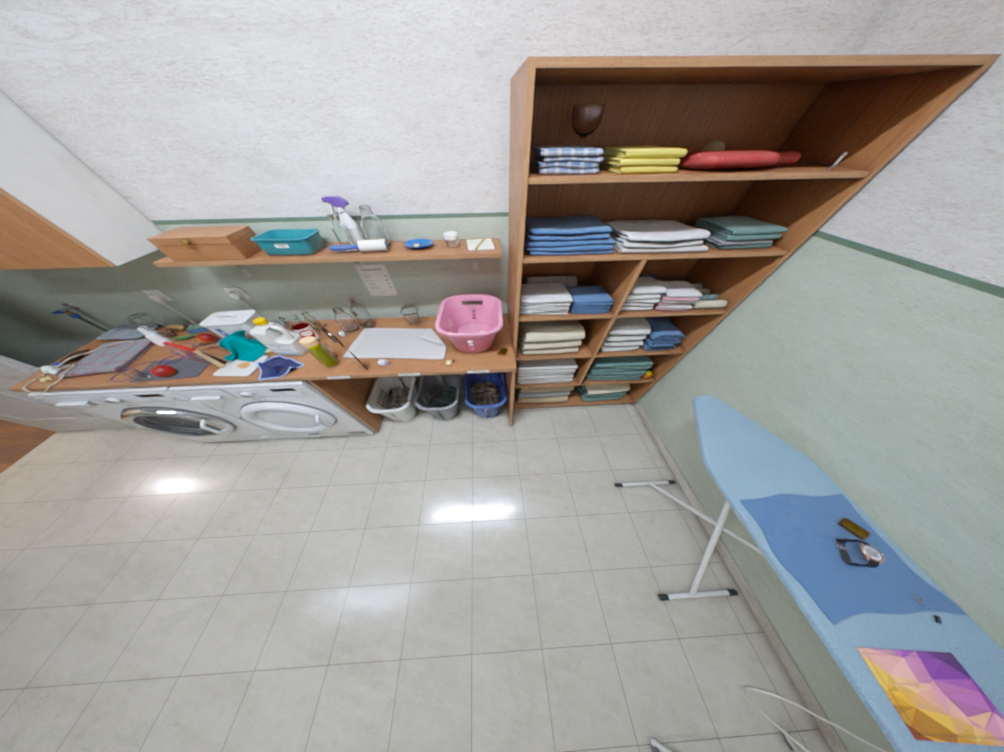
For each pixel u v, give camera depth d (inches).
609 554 52.91
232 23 25.47
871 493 30.56
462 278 52.77
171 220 40.53
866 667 21.49
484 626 45.49
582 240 34.26
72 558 53.27
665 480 63.72
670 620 45.82
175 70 27.80
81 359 50.05
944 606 24.10
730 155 26.88
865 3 26.42
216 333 52.19
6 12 24.31
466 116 32.10
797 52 29.02
